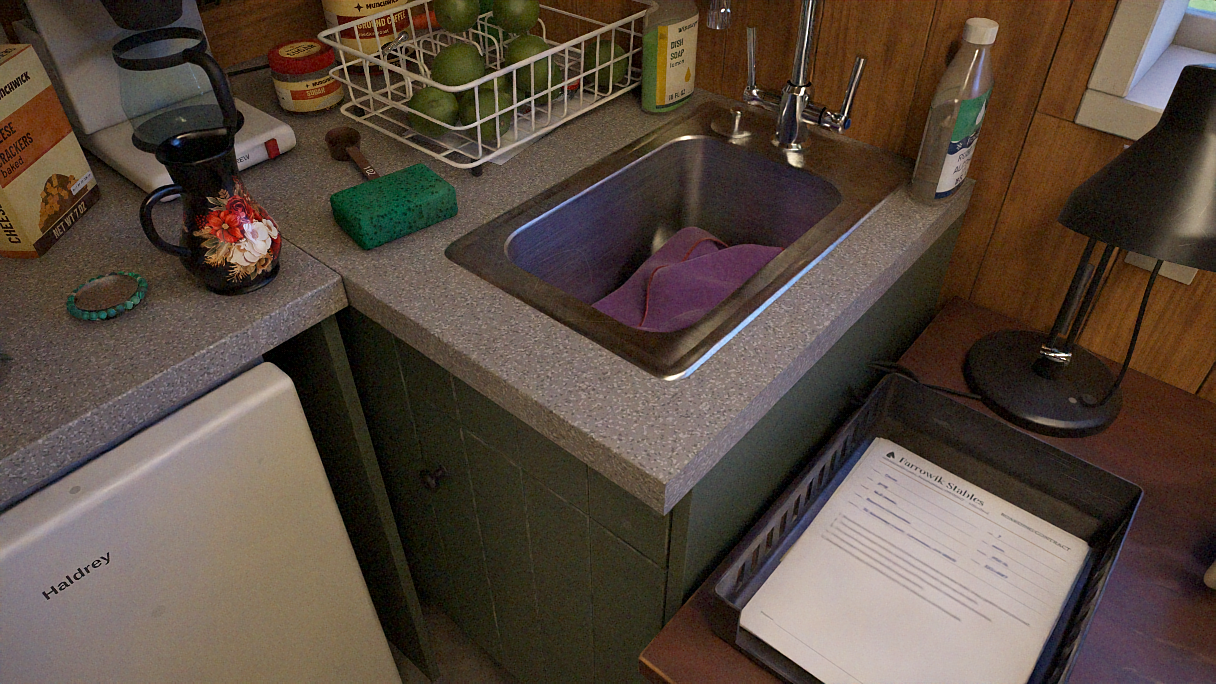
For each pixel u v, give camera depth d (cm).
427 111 97.0
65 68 95.1
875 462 83.5
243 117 103.0
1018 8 85.6
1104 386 90.4
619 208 102.2
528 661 120.0
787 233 105.4
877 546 75.6
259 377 81.3
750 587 73.1
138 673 81.9
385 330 93.5
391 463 116.0
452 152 104.1
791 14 103.7
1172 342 92.2
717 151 106.9
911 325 104.2
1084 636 62.4
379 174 99.9
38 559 68.0
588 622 97.0
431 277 83.3
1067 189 91.7
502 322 77.6
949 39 92.0
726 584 68.1
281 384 81.0
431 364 89.7
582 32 129.3
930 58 94.6
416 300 80.4
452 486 104.3
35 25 91.8
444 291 81.5
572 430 67.9
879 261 84.9
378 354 98.6
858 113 104.5
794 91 98.5
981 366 93.2
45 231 87.1
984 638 68.3
